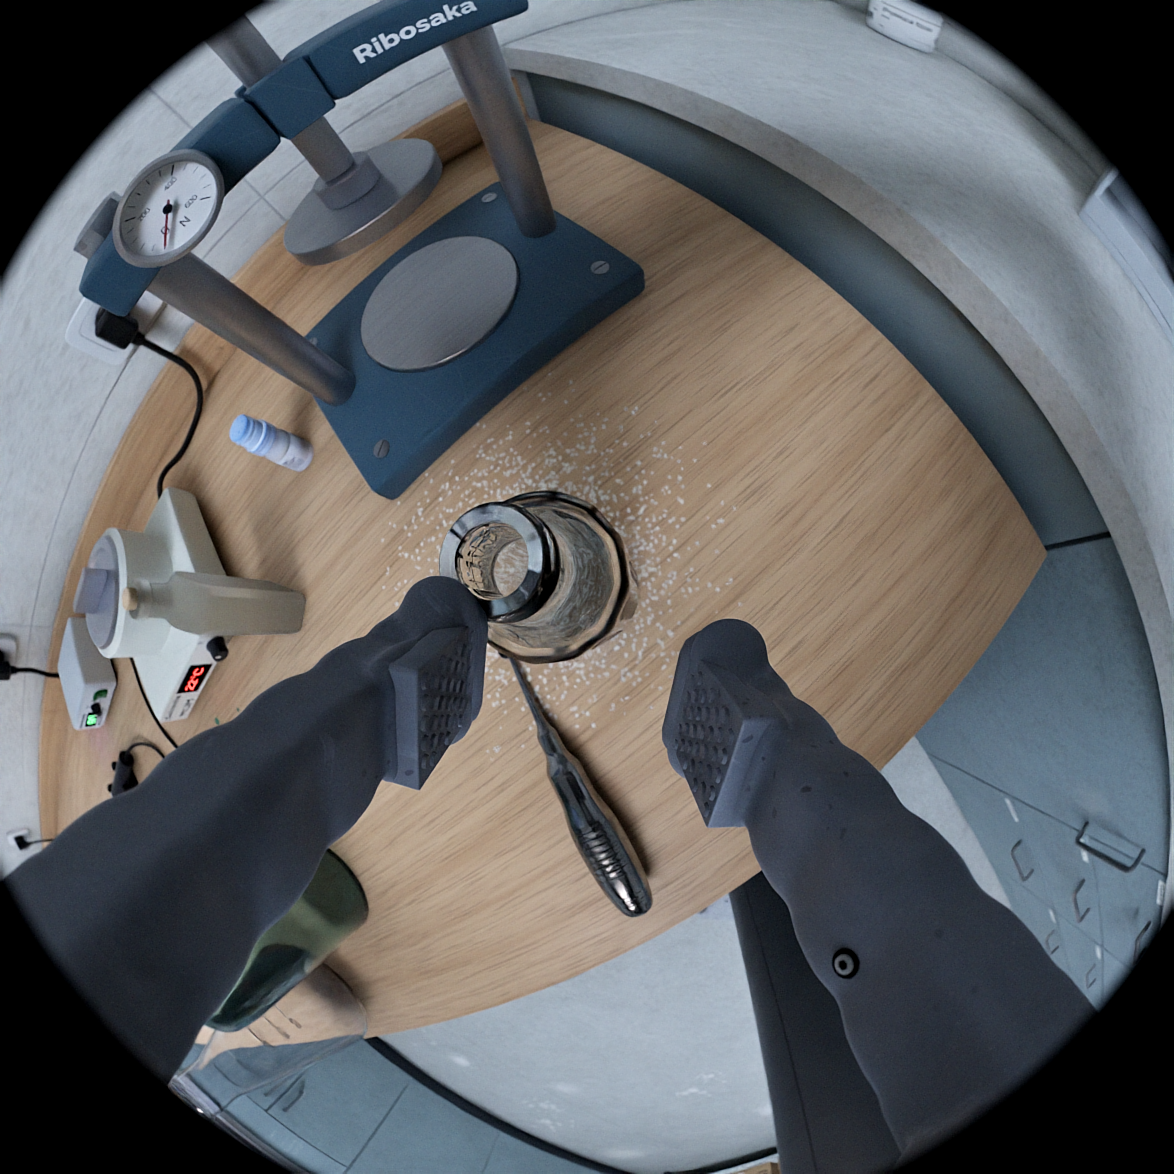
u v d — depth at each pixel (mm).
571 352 275
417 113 247
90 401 218
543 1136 921
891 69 159
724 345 263
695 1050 919
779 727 73
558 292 250
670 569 258
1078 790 296
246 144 75
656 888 244
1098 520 170
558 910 251
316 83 70
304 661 286
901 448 243
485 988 252
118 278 75
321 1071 690
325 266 318
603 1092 932
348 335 270
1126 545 141
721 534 255
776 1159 646
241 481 308
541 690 263
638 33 191
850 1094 162
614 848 224
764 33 177
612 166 286
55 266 91
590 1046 965
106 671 311
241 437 227
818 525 248
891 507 242
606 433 268
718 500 257
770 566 251
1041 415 179
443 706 84
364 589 282
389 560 281
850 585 243
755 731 74
